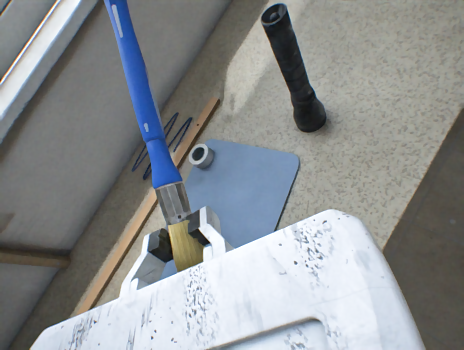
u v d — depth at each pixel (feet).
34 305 2.282
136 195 2.134
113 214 2.190
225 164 1.782
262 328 0.301
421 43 1.434
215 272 0.383
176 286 0.405
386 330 0.228
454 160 3.293
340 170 1.401
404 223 3.312
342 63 1.632
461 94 1.251
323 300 0.286
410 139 1.289
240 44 2.177
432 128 1.259
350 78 1.568
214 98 2.045
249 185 1.630
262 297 0.323
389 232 1.193
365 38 1.616
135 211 2.071
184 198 0.558
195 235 0.525
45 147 1.855
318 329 0.278
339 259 0.302
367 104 1.459
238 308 0.331
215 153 1.862
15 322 2.218
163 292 0.411
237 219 1.585
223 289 0.359
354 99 1.507
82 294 2.027
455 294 2.856
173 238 0.546
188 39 2.331
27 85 1.529
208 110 2.029
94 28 1.782
